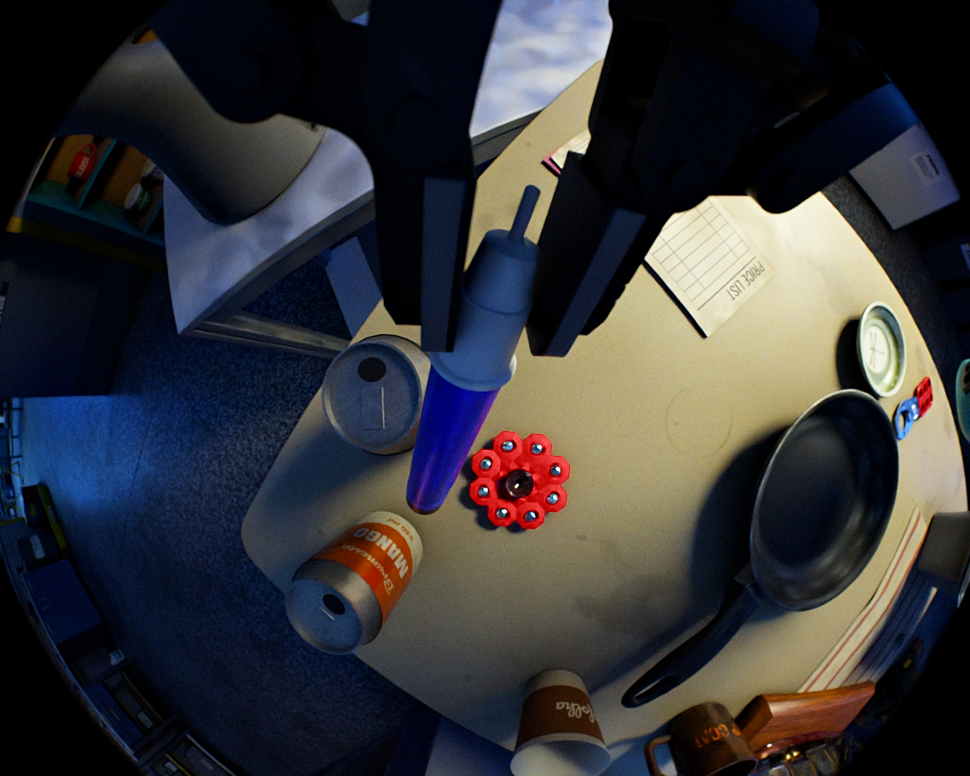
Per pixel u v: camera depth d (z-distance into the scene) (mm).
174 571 1205
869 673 206
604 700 258
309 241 344
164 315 1167
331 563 175
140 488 1218
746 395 240
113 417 1241
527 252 58
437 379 83
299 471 285
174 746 1119
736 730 193
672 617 250
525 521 252
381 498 276
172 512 1186
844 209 831
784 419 236
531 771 187
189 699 1289
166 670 1301
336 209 316
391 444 154
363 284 890
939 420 201
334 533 283
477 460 255
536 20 284
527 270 59
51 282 647
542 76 287
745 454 241
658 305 248
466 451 113
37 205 292
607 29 275
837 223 221
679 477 249
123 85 89
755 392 239
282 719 1167
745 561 242
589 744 203
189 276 342
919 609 191
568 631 261
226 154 245
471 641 271
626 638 255
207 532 1158
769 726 197
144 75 102
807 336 231
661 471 250
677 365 247
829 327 228
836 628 225
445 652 274
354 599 164
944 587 130
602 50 278
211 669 1215
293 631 1120
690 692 248
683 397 247
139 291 1196
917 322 786
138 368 1198
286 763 1201
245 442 1115
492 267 58
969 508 648
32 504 1259
